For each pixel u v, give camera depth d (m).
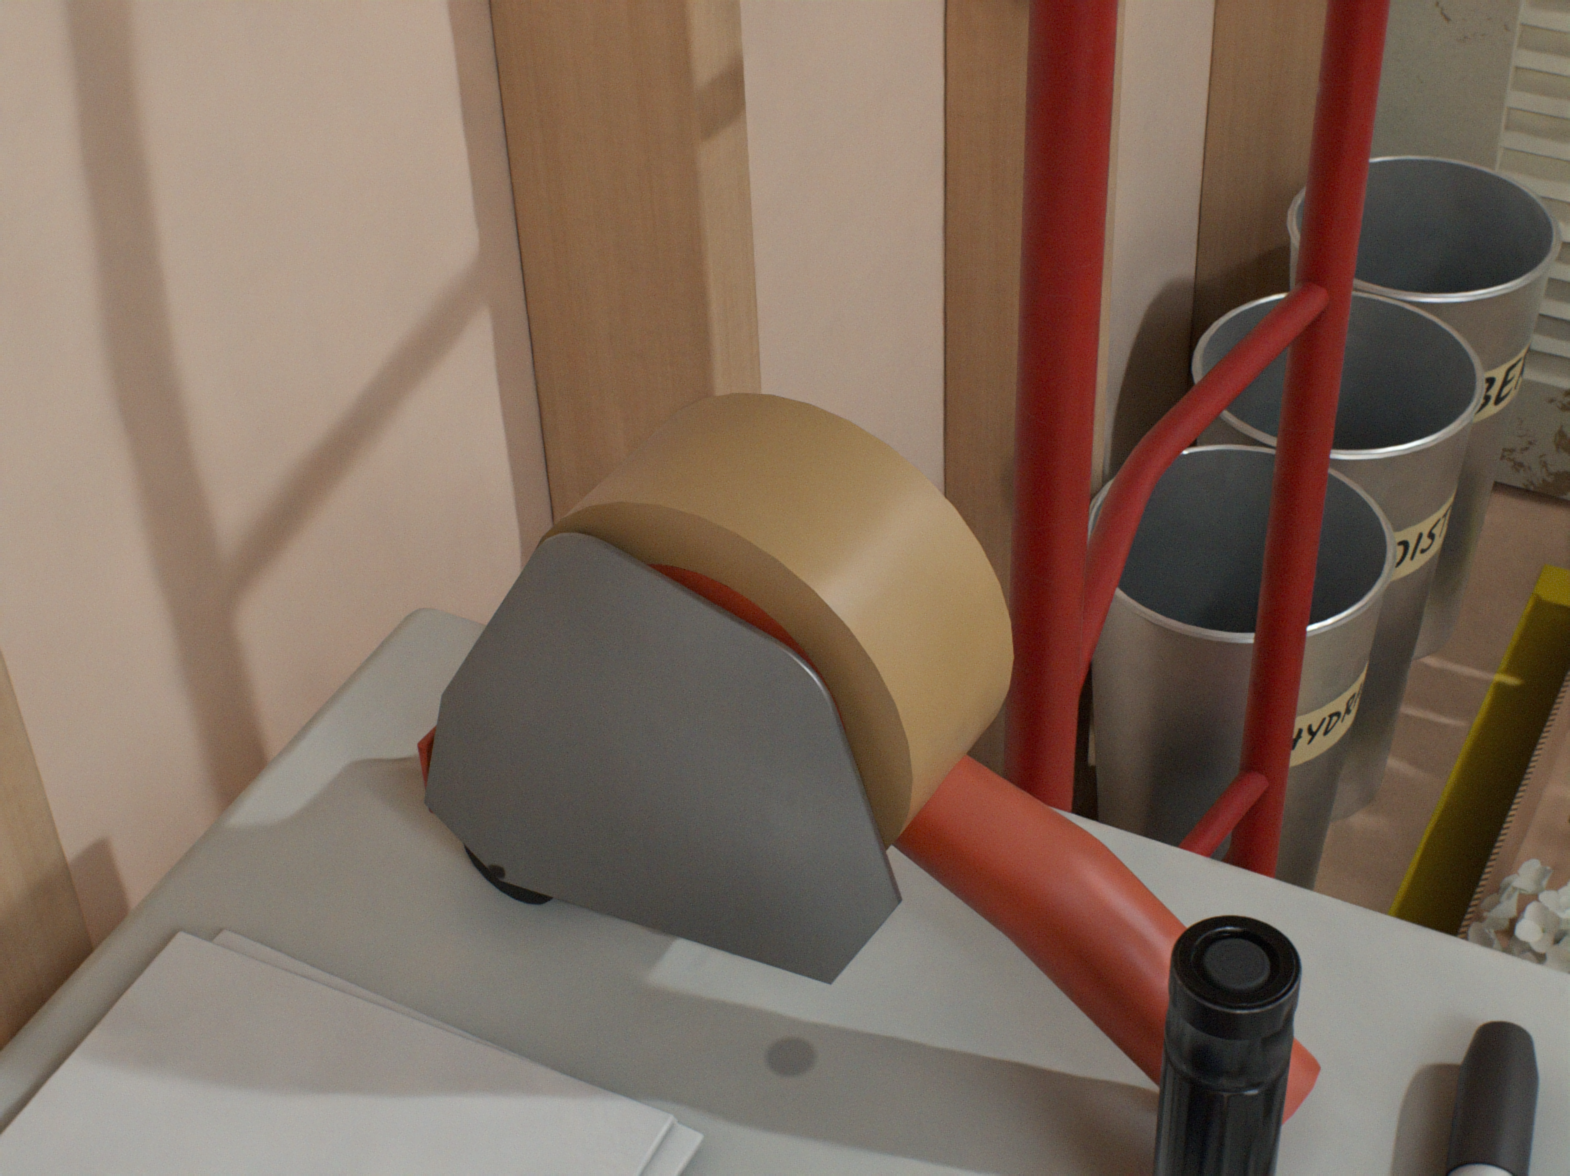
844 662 0.582
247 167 0.858
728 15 0.947
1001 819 0.616
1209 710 1.443
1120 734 1.505
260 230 0.873
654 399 1.045
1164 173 1.801
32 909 0.715
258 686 0.948
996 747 1.679
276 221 0.880
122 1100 0.653
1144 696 1.463
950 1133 0.646
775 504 0.585
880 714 0.585
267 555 0.930
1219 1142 0.548
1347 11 1.020
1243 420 1.686
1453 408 1.619
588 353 1.046
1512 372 1.711
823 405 1.359
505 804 0.678
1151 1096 0.652
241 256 0.868
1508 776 1.775
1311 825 1.535
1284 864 1.544
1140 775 1.509
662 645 0.603
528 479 1.091
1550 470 1.974
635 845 0.656
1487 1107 0.622
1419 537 1.585
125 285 0.817
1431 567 1.629
